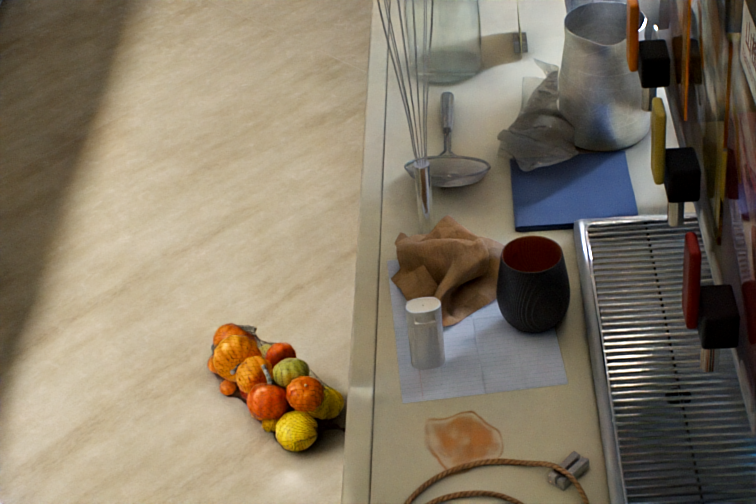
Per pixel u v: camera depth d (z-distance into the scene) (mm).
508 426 1489
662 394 1503
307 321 3081
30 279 3275
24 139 3761
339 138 3648
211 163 3601
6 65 4087
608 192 1789
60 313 3168
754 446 1406
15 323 3152
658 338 1574
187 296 3181
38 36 4212
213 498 2691
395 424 1504
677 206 1342
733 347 1159
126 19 4255
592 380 1534
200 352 3027
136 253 3324
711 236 1283
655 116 1277
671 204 1343
